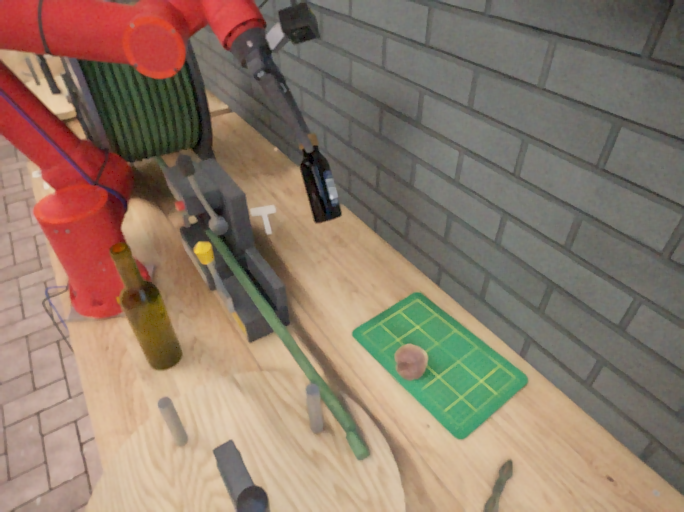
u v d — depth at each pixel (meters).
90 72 0.934
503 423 0.701
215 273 0.762
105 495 0.574
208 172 0.892
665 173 0.494
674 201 0.497
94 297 0.845
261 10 1.159
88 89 0.906
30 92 0.782
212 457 0.611
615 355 0.635
